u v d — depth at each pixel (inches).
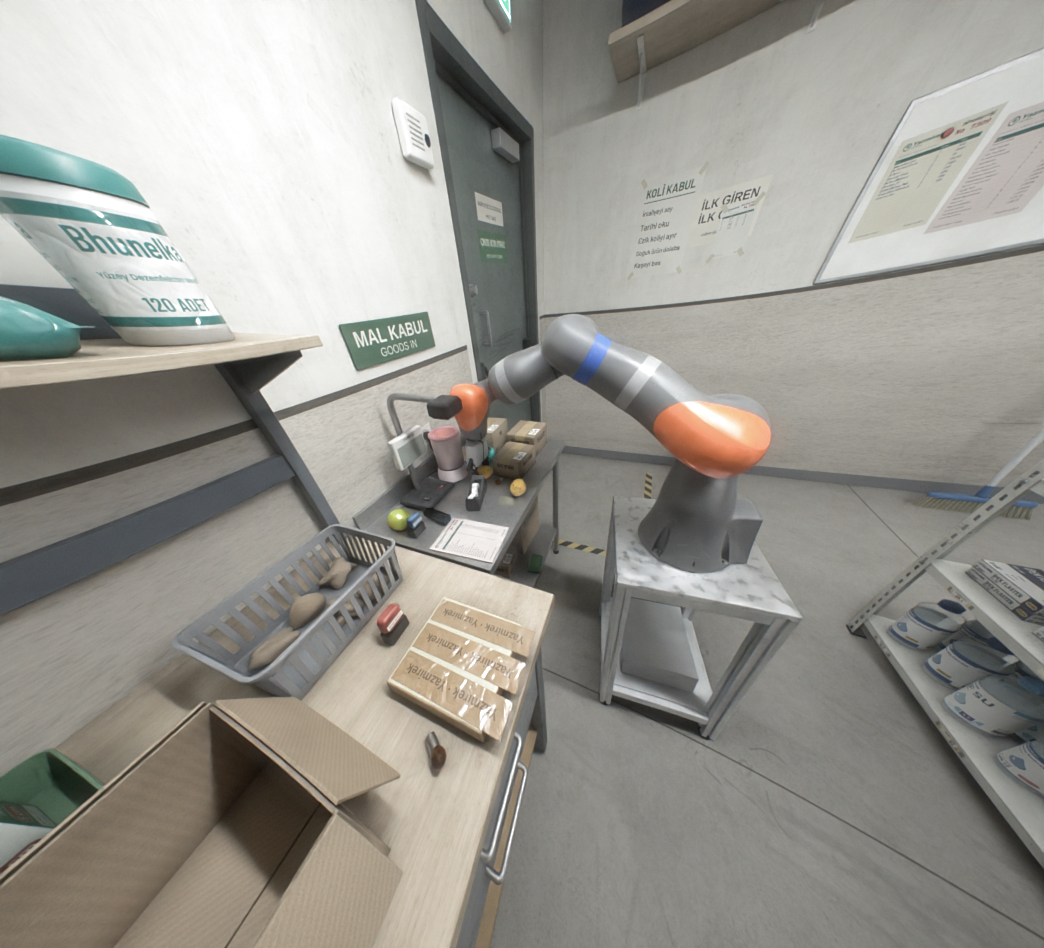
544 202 78.49
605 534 77.17
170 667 25.23
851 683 49.04
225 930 15.37
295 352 20.57
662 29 55.22
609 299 83.40
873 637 50.92
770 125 61.82
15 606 18.98
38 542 20.09
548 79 69.08
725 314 76.27
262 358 22.25
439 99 42.68
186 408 23.80
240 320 25.83
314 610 26.28
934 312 66.68
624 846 37.35
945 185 59.47
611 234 76.49
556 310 89.93
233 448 26.38
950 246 62.15
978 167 58.12
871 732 44.82
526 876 36.34
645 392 26.46
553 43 66.87
